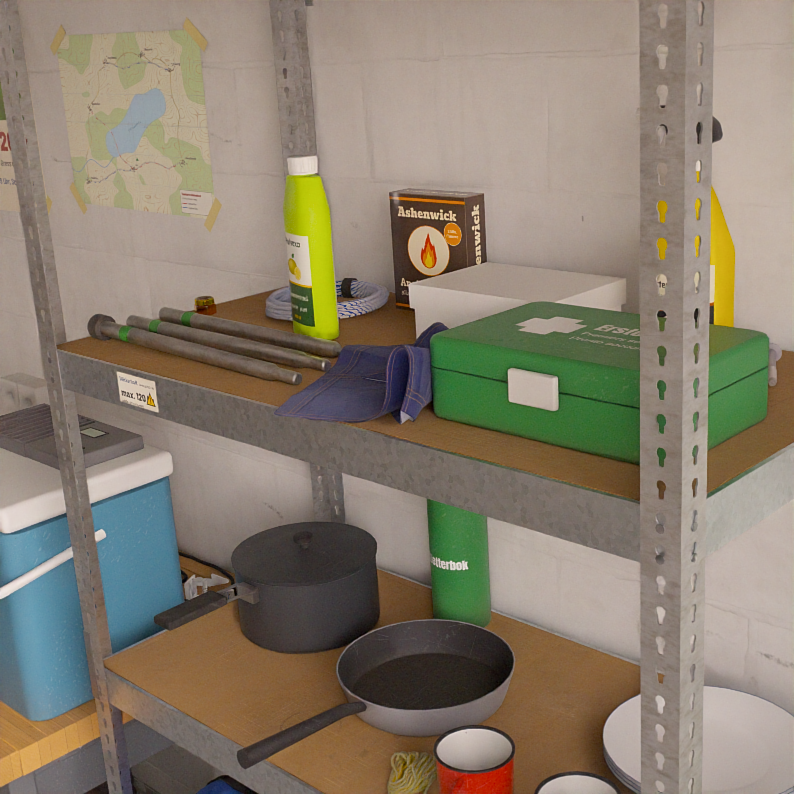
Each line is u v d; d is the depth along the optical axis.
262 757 1.280
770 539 1.373
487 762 1.275
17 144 1.413
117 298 2.213
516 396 1.028
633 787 1.241
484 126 1.510
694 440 0.867
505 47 1.458
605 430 0.982
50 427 1.859
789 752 1.281
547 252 1.492
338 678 1.445
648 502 0.889
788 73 1.219
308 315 1.413
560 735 1.382
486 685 1.487
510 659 1.477
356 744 1.389
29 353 2.506
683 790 0.945
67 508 1.540
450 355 1.083
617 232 1.412
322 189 1.382
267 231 1.863
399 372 1.117
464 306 1.316
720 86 1.274
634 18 1.327
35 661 1.669
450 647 1.566
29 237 1.432
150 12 1.930
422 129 1.585
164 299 2.110
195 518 2.217
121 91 2.035
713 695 1.386
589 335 1.064
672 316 0.834
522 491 0.978
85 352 1.441
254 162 1.842
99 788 2.192
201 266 2.007
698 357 0.852
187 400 1.287
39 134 2.261
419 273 1.515
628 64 1.346
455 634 1.564
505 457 1.009
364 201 1.696
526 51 1.439
